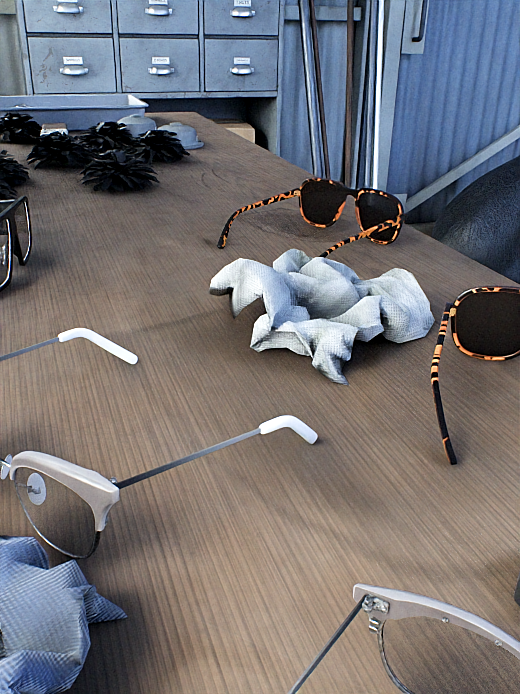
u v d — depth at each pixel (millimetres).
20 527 300
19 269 598
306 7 2592
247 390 413
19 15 2274
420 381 428
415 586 273
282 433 371
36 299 537
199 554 287
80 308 522
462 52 3236
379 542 296
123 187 886
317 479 335
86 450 354
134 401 399
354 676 235
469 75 3306
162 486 328
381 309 457
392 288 509
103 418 382
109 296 545
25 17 2282
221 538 296
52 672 206
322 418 386
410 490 329
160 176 949
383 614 211
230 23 2496
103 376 426
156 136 1026
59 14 2310
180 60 2495
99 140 1072
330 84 3245
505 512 315
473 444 365
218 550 289
